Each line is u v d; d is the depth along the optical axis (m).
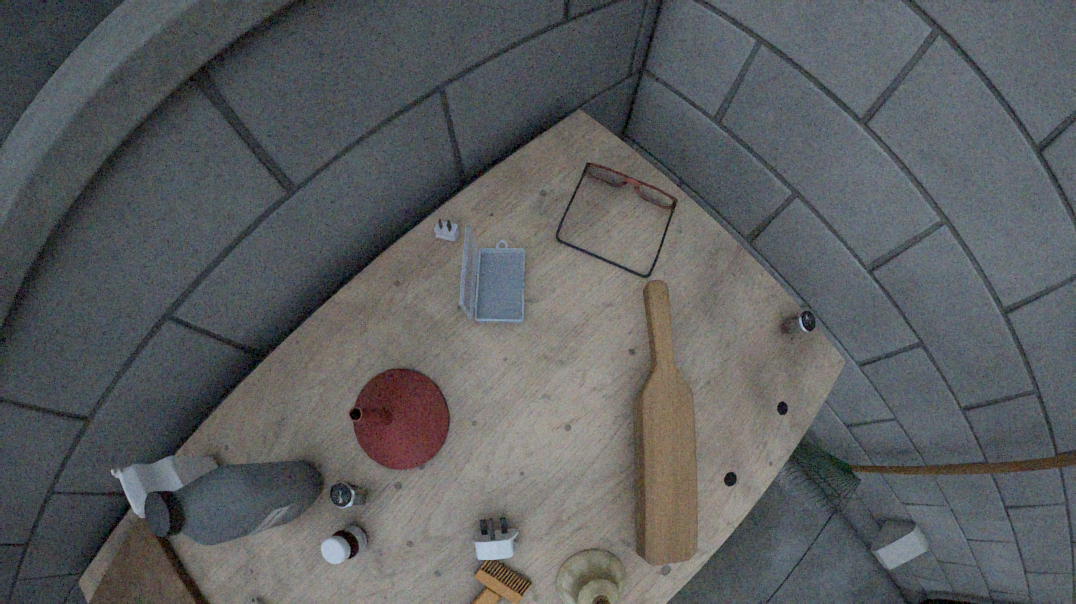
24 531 0.170
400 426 0.389
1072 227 0.147
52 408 0.205
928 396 0.532
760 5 0.409
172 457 0.324
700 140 0.709
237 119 0.251
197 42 0.160
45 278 0.158
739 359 0.458
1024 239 0.236
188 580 0.333
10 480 0.148
